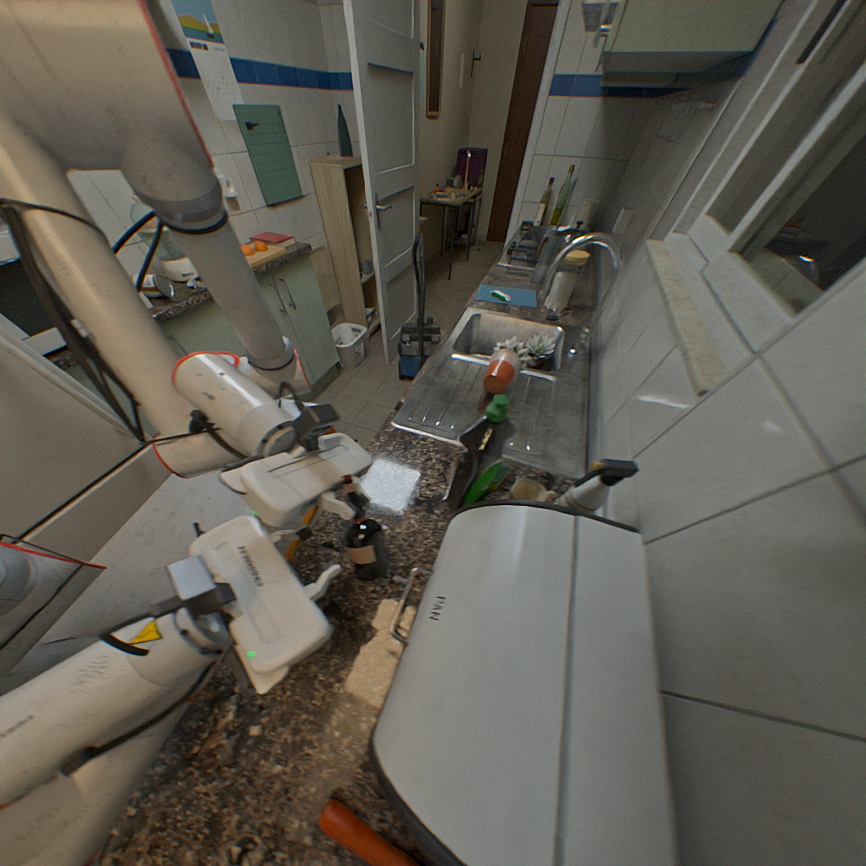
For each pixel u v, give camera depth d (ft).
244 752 1.092
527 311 3.537
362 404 6.891
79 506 2.616
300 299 5.325
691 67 2.409
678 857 0.709
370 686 1.224
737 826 0.620
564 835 0.602
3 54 0.705
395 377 7.604
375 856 0.905
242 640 0.768
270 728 1.135
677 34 1.796
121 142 0.887
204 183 1.055
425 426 2.214
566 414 2.338
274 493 0.829
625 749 0.684
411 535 1.658
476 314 3.472
